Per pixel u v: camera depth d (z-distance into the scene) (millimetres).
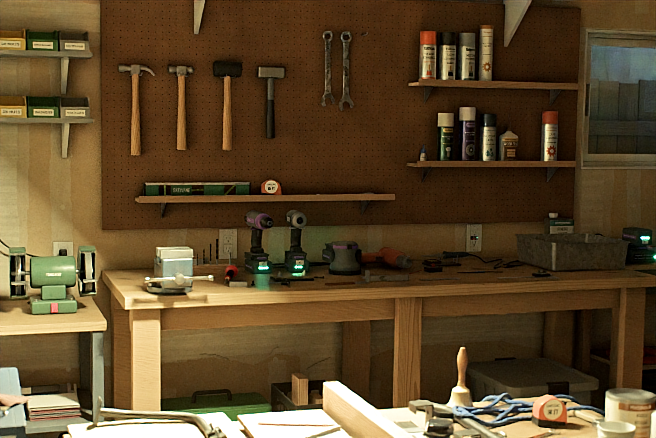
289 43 4036
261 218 3812
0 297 3805
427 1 4200
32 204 3810
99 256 3904
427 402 2443
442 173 4292
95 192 3877
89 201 3874
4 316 3495
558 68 4416
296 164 4090
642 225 4648
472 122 4220
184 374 4050
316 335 4208
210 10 3927
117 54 3834
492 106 4335
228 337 4092
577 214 4537
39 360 3870
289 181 4088
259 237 3894
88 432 2289
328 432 2262
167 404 3859
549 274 3871
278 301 3471
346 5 4094
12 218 3792
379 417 2229
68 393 3657
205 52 3936
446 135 4190
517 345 4505
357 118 4152
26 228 3811
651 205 4653
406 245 4295
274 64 4025
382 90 4175
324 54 4084
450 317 4390
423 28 4205
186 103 3931
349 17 4102
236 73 3913
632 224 4631
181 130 3893
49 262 3548
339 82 4115
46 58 3777
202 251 4027
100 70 3842
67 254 3860
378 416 2236
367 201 4124
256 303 3447
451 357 4409
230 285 3550
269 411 3879
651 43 4632
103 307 3927
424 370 4375
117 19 3822
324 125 4112
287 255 3945
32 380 3869
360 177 4180
